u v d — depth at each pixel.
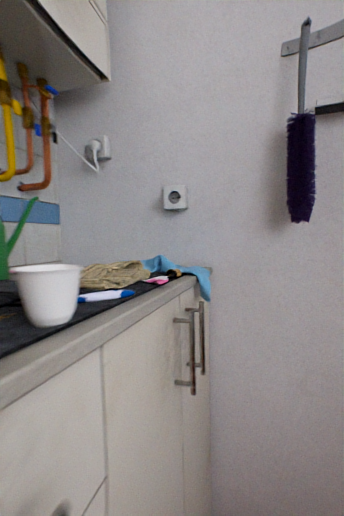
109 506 0.352
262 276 0.868
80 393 0.295
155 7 0.901
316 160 0.799
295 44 0.790
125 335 0.386
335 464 0.852
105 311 0.375
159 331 0.505
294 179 0.743
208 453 0.911
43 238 0.992
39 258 0.975
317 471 0.869
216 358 0.934
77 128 1.019
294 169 0.744
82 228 1.047
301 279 0.836
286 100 0.810
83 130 1.013
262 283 0.870
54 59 0.756
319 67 0.781
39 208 0.974
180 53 0.888
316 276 0.824
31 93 0.908
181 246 0.938
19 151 0.895
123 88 0.954
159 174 0.941
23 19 0.653
